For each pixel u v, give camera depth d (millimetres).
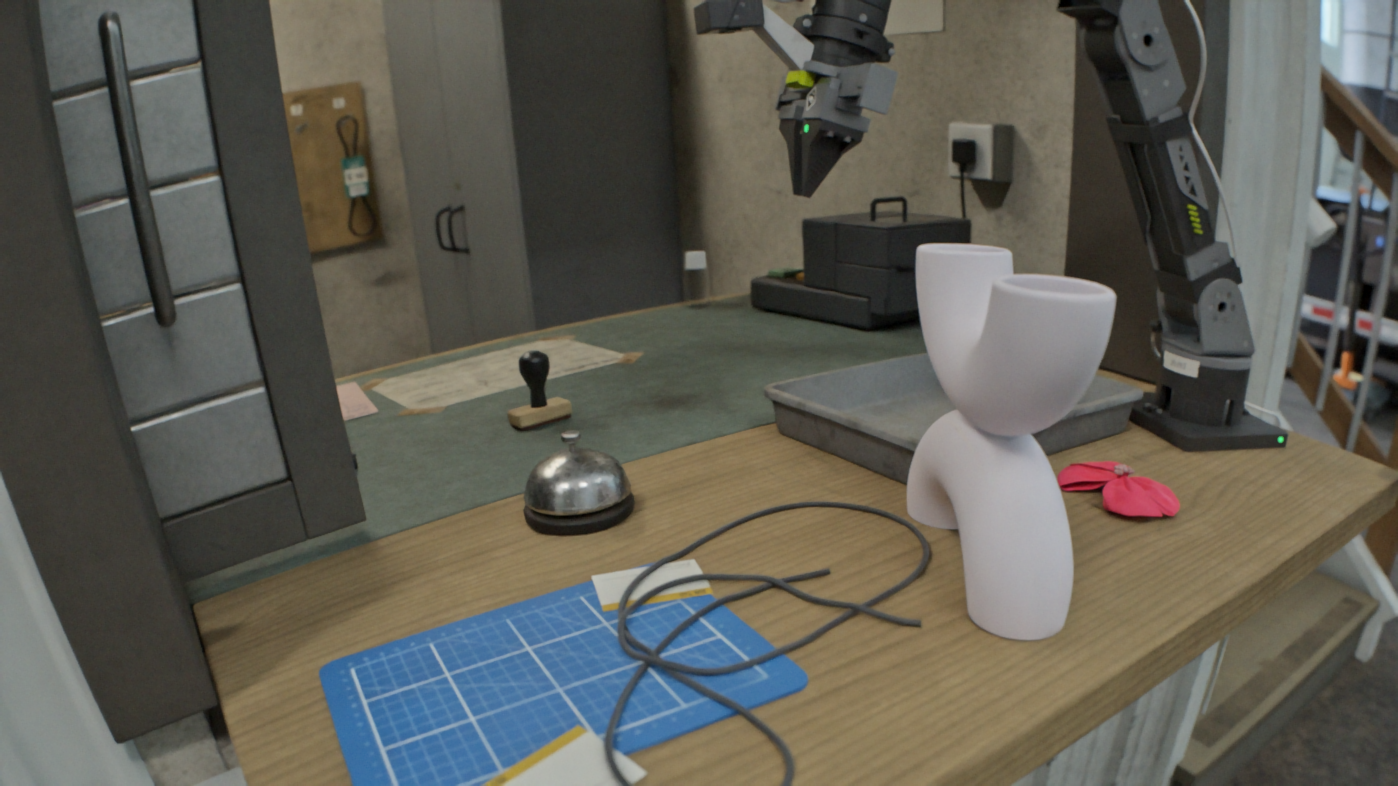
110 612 431
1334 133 1660
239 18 447
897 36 1236
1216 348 734
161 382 542
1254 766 1760
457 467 798
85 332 361
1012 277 428
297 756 450
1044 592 481
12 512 393
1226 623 547
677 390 957
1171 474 706
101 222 468
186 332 537
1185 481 692
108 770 491
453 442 862
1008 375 430
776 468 740
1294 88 849
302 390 601
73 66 406
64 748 468
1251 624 1890
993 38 1099
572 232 1811
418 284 2630
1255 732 1696
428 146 2011
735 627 523
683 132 1794
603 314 1950
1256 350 1070
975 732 432
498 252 1893
